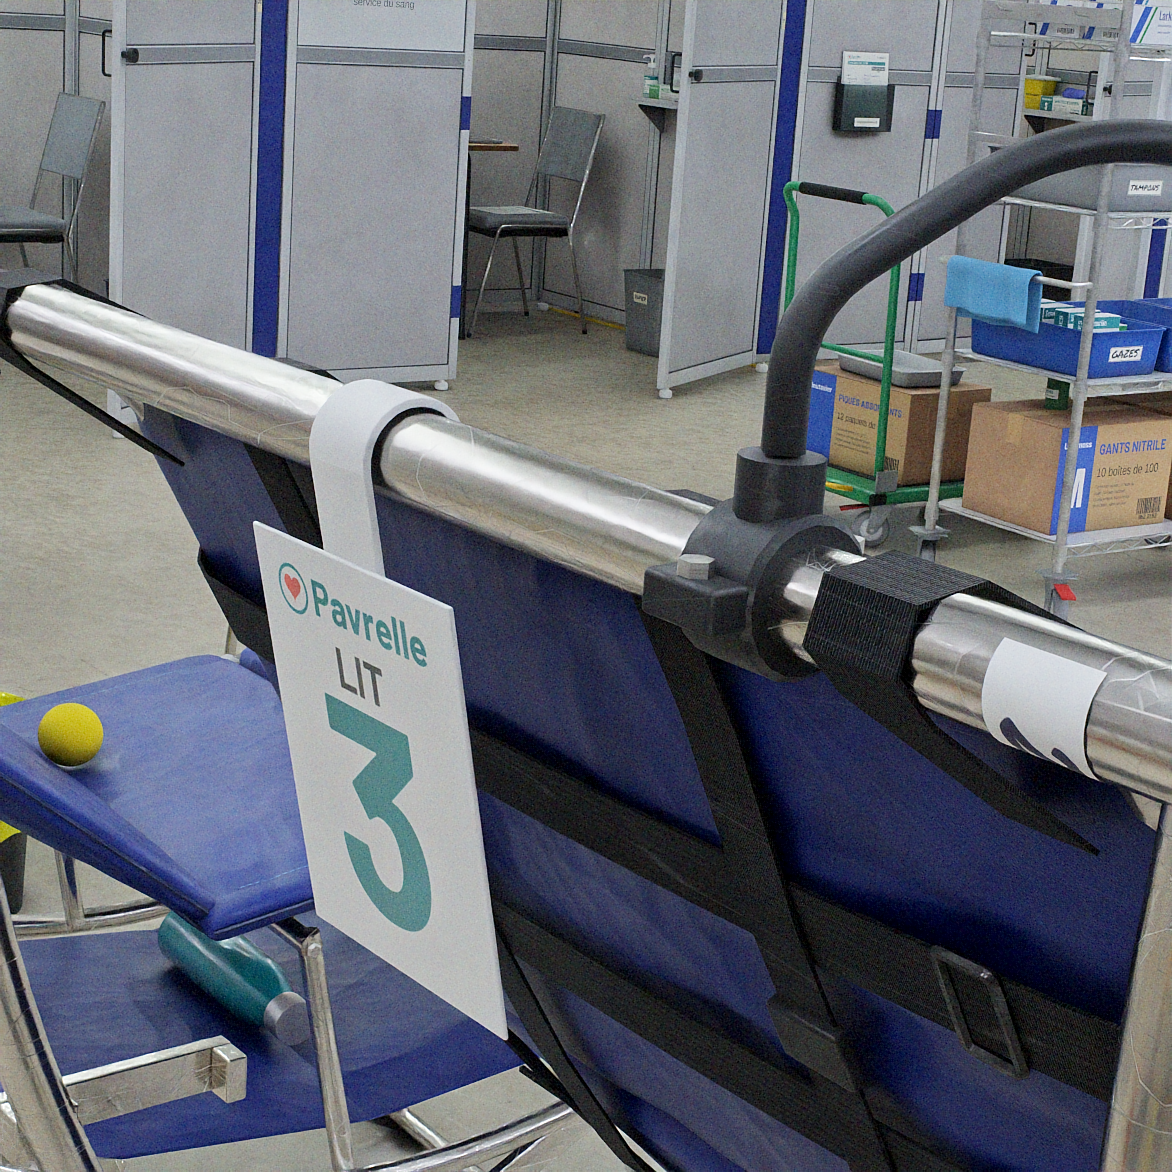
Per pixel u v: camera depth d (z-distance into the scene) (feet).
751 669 1.816
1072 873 1.960
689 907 2.577
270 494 2.783
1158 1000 1.536
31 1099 3.496
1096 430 17.678
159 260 22.063
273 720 7.710
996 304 17.323
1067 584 17.440
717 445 23.515
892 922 2.238
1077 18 16.729
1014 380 28.724
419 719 2.243
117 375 2.608
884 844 2.156
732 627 1.773
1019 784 1.936
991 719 1.618
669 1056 2.959
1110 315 17.393
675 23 28.764
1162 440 18.134
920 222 1.796
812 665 1.791
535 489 2.019
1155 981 1.537
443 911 2.330
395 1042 7.580
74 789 6.625
